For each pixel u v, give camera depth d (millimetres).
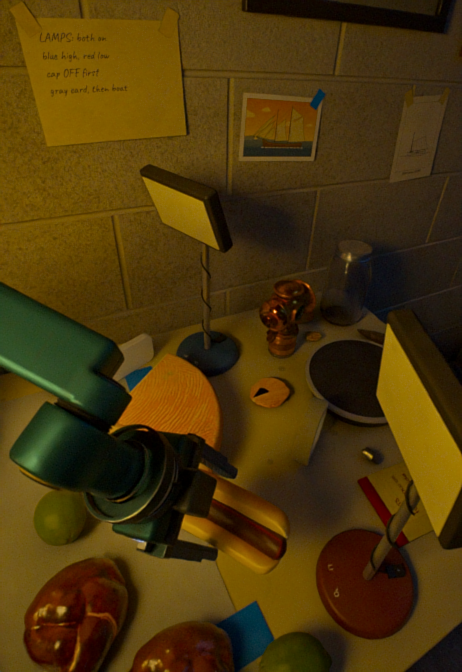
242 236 792
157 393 595
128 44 520
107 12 491
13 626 402
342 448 622
